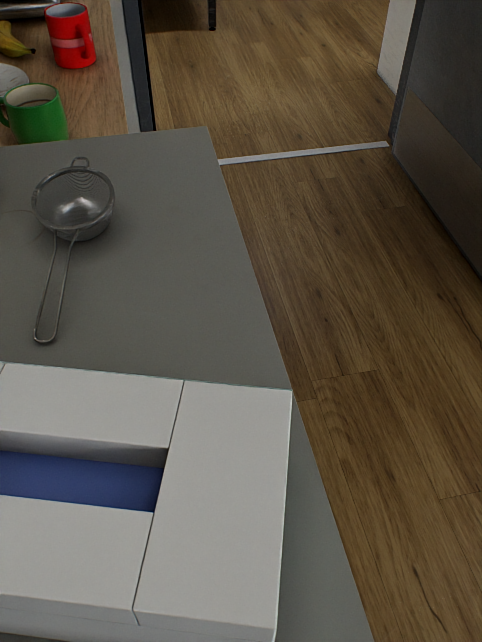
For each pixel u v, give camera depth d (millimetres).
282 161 2235
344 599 310
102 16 1292
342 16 3248
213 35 3061
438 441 1397
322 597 311
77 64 1102
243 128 2405
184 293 468
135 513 265
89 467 306
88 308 457
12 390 311
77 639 289
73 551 253
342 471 1343
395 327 1649
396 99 2244
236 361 421
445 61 1786
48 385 314
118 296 466
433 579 1179
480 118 1651
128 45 1785
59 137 884
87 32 1051
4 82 1059
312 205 2043
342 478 1331
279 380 409
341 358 1572
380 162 2232
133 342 433
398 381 1519
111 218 535
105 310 455
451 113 1796
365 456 1369
